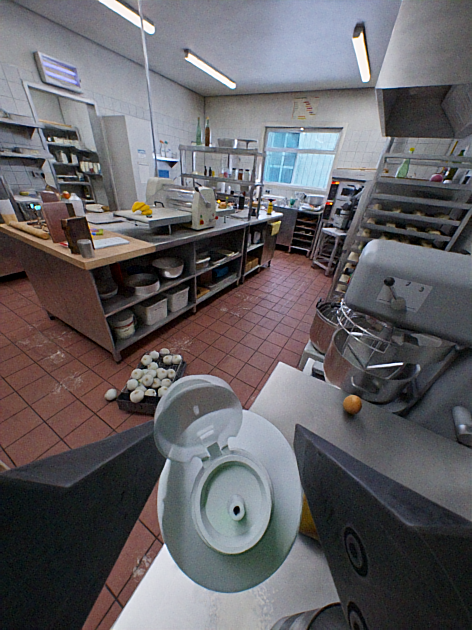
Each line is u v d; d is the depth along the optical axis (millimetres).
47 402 1473
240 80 3834
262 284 3364
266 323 2489
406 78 1547
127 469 59
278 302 2928
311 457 76
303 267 4178
